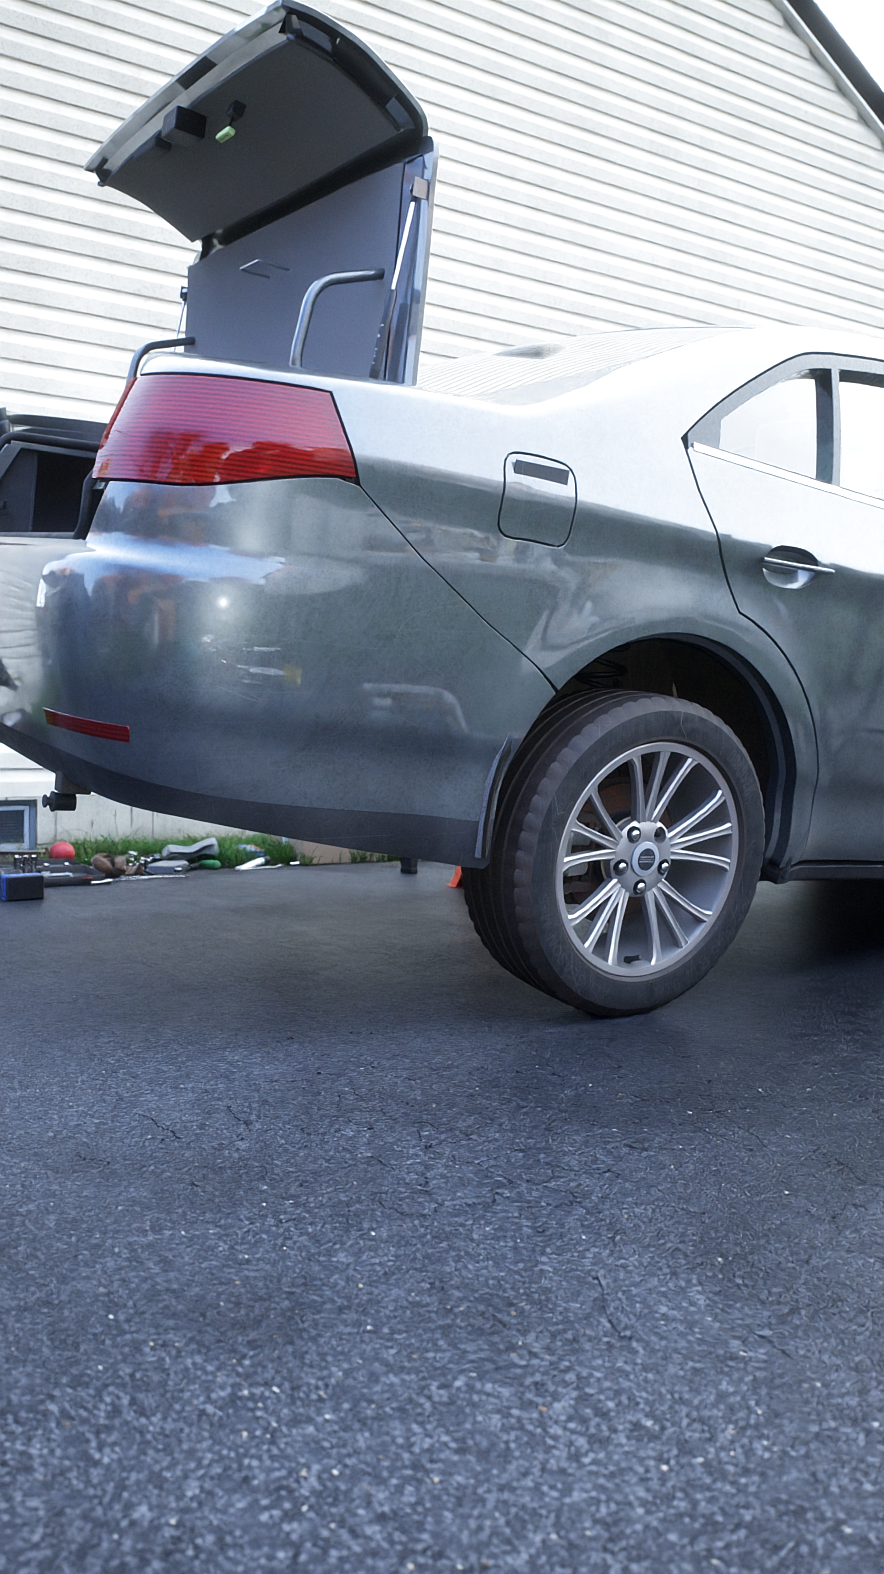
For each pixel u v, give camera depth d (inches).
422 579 79.83
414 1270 50.90
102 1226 54.77
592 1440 39.11
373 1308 47.59
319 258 100.25
